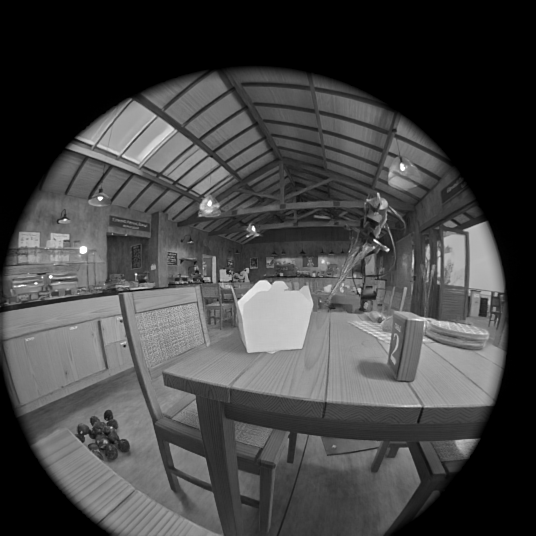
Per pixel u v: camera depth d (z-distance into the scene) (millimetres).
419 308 4309
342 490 707
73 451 123
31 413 998
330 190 6303
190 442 546
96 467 115
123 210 4502
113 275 6415
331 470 838
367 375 284
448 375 243
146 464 856
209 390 286
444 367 272
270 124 3655
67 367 1349
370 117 2168
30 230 2428
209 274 9524
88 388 1543
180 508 635
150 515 88
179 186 4928
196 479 625
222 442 347
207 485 602
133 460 865
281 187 5244
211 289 3819
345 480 760
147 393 607
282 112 3037
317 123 2794
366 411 213
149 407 620
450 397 187
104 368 1730
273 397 252
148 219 5380
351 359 353
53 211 2788
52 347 1208
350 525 526
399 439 244
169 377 311
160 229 5497
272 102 2788
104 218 4027
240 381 288
